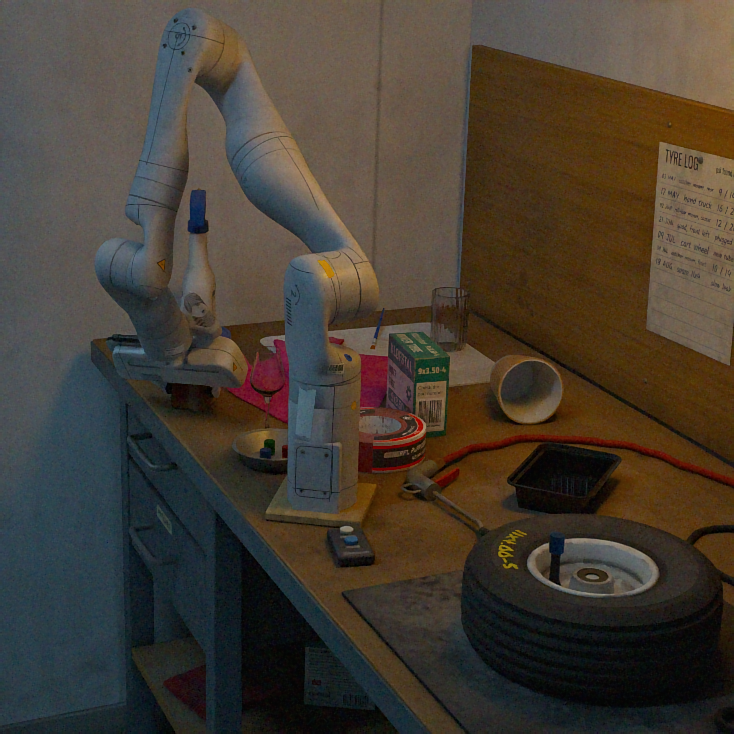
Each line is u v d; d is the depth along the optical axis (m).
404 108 2.799
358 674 1.642
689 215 2.208
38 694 2.862
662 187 2.262
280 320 2.829
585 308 2.498
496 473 2.114
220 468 2.101
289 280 1.876
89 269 2.646
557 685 1.529
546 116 2.547
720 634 1.683
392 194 2.844
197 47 2.019
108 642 2.889
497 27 2.714
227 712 2.332
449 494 2.041
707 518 1.992
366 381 2.449
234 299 2.777
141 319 2.116
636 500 2.041
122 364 2.260
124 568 2.763
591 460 2.098
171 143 2.037
